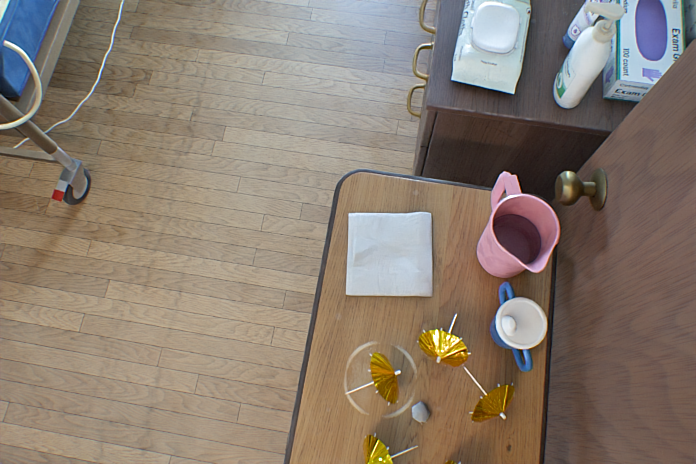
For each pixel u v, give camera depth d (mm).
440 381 952
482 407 883
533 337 881
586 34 975
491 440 923
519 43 1107
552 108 1102
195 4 2159
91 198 1926
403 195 1054
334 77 2048
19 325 1800
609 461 852
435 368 959
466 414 936
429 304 992
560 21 1162
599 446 889
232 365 1749
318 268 1836
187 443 1683
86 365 1758
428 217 1023
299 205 1902
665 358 699
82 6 2169
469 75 1106
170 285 1829
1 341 1786
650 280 740
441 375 955
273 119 2002
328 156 1954
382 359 925
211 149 1972
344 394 949
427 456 918
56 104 2040
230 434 1688
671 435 681
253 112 2012
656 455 715
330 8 2139
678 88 679
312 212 1894
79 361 1762
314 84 2041
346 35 2101
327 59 2071
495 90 1117
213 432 1691
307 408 944
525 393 944
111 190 1934
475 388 948
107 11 2159
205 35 2115
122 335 1784
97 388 1737
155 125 2005
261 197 1914
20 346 1780
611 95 1092
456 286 1000
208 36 2113
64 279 1843
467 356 919
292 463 919
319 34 2105
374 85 2035
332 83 2041
